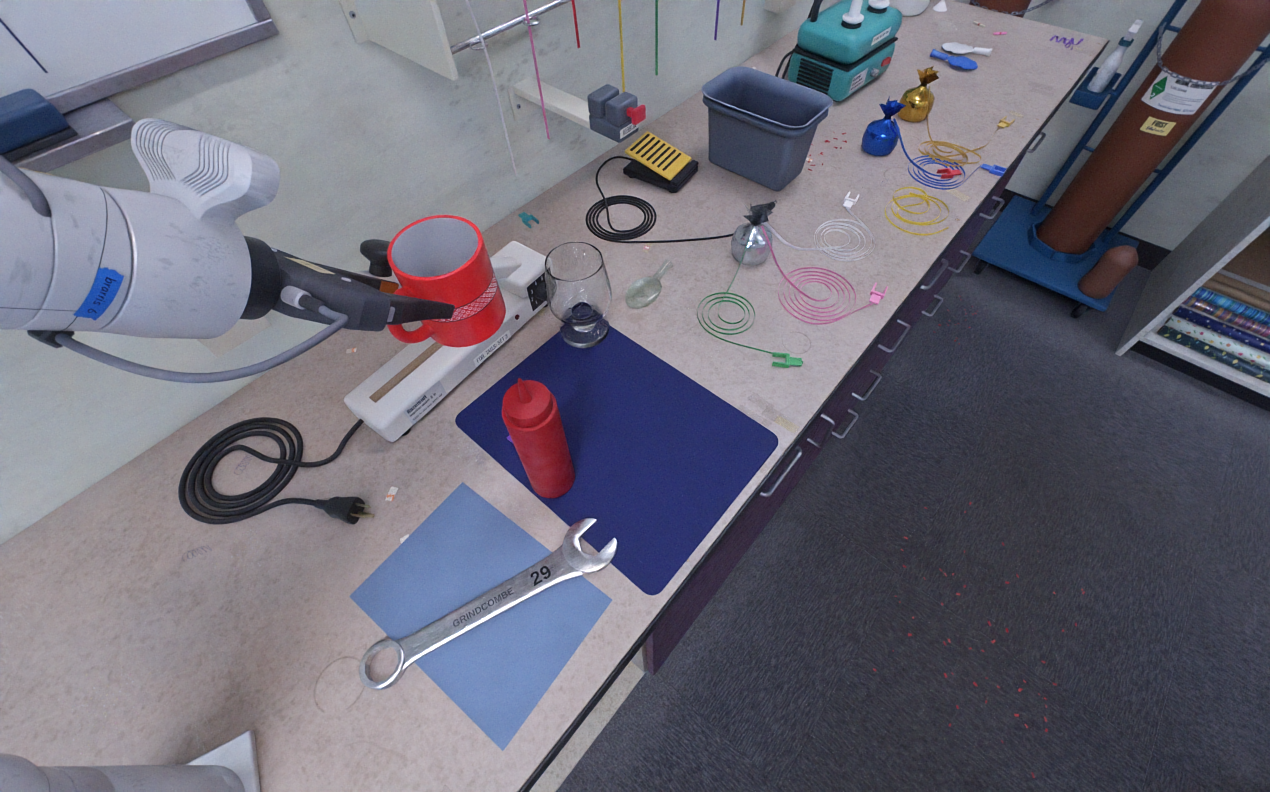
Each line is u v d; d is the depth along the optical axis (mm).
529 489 656
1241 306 1819
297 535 633
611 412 719
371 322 348
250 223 660
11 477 609
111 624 579
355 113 686
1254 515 1541
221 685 543
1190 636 1362
